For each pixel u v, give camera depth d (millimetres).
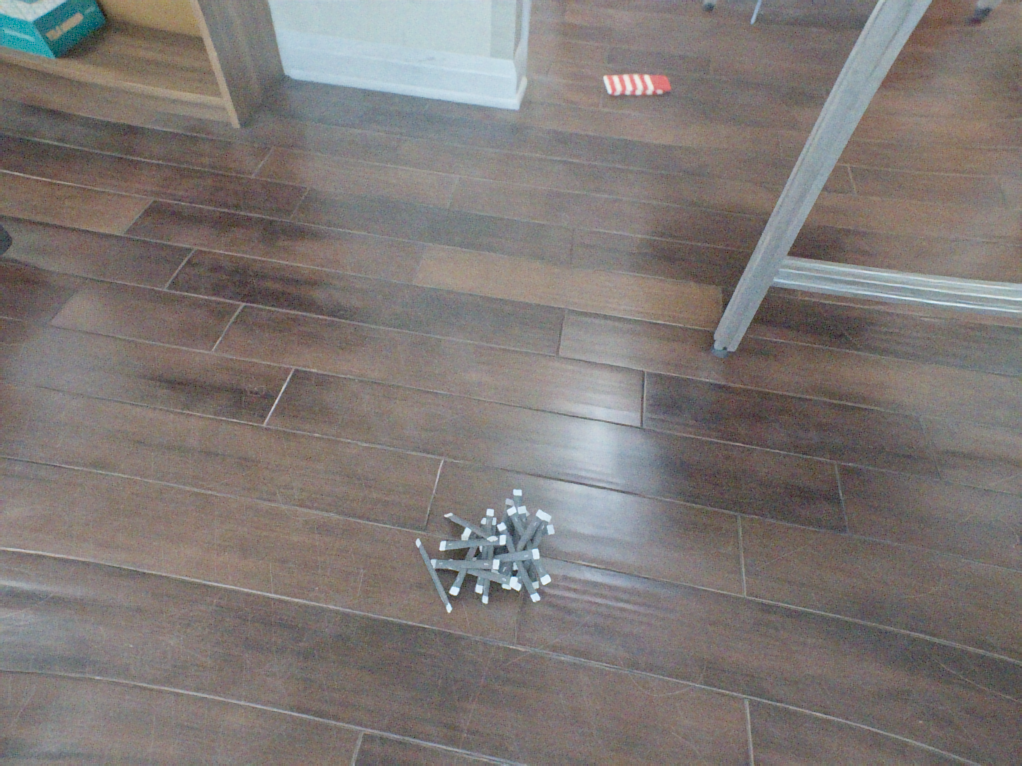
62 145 1459
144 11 1659
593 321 1182
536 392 1070
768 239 927
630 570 880
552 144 1557
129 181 1392
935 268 1308
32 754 736
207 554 872
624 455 997
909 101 1729
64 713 756
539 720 760
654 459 995
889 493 975
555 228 1353
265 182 1412
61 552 869
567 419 1037
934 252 1340
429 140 1547
